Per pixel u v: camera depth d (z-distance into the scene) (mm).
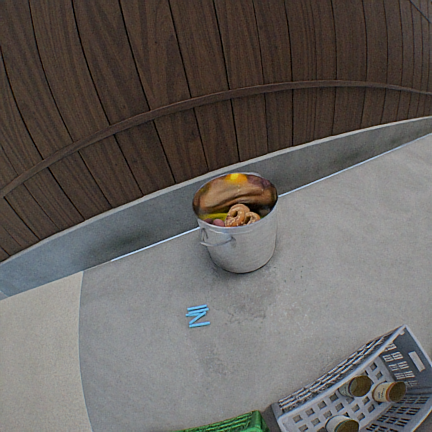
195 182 862
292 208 1039
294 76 715
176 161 791
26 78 338
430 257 591
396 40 656
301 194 1114
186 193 881
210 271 831
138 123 629
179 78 587
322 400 355
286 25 549
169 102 631
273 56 635
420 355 224
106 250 901
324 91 813
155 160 757
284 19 528
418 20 494
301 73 714
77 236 782
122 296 783
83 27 335
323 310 605
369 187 1053
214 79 634
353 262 719
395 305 518
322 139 1002
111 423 331
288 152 948
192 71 589
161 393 457
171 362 549
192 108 676
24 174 524
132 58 485
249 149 885
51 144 533
